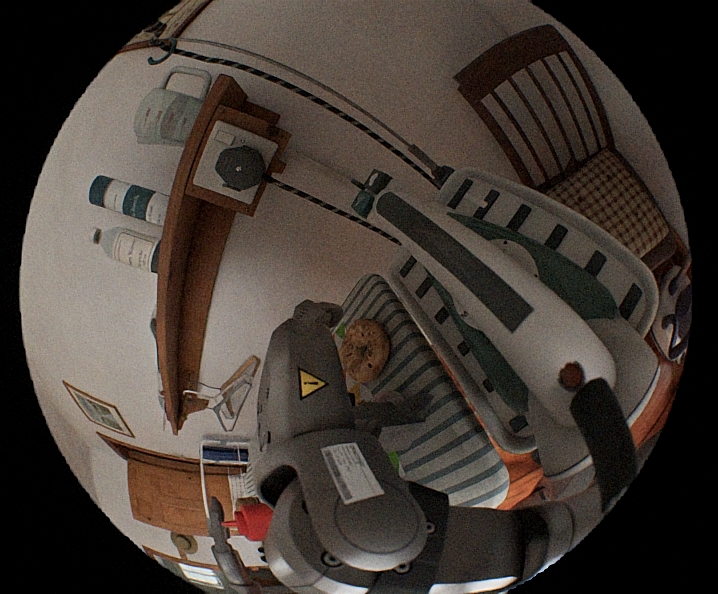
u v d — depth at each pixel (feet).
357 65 0.987
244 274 1.677
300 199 1.473
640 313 0.258
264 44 0.734
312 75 0.970
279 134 0.753
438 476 0.570
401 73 1.073
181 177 0.700
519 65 0.746
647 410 0.674
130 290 1.338
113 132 0.625
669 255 0.418
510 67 0.790
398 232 0.411
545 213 0.562
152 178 0.987
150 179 0.984
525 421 0.462
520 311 0.198
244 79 0.856
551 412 0.175
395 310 0.992
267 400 0.321
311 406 0.284
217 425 3.088
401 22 0.784
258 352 2.265
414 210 0.378
